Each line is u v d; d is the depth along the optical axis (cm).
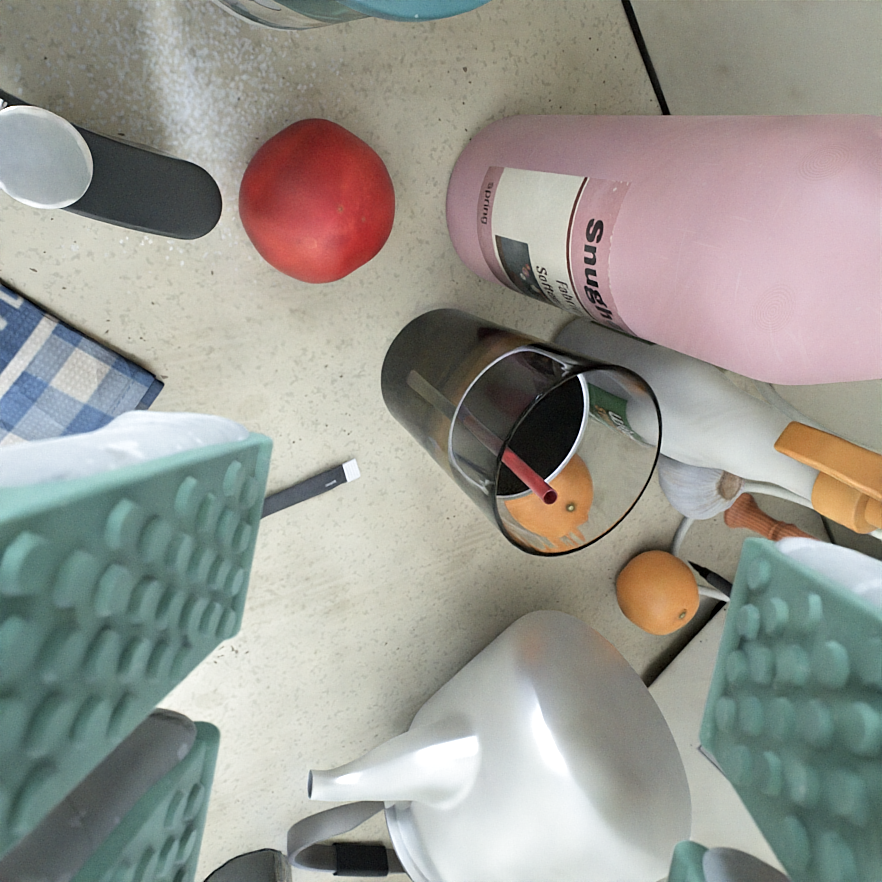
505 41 32.9
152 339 30.4
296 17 23.8
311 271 28.0
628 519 50.8
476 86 33.0
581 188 25.5
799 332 19.7
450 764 37.1
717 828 48.9
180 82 27.4
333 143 26.5
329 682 43.0
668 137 23.5
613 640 55.6
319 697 43.1
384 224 28.2
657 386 34.2
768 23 30.1
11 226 26.6
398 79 31.2
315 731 44.0
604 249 24.5
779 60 31.0
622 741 37.5
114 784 5.8
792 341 20.0
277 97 29.2
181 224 20.4
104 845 5.3
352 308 34.2
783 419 32.1
